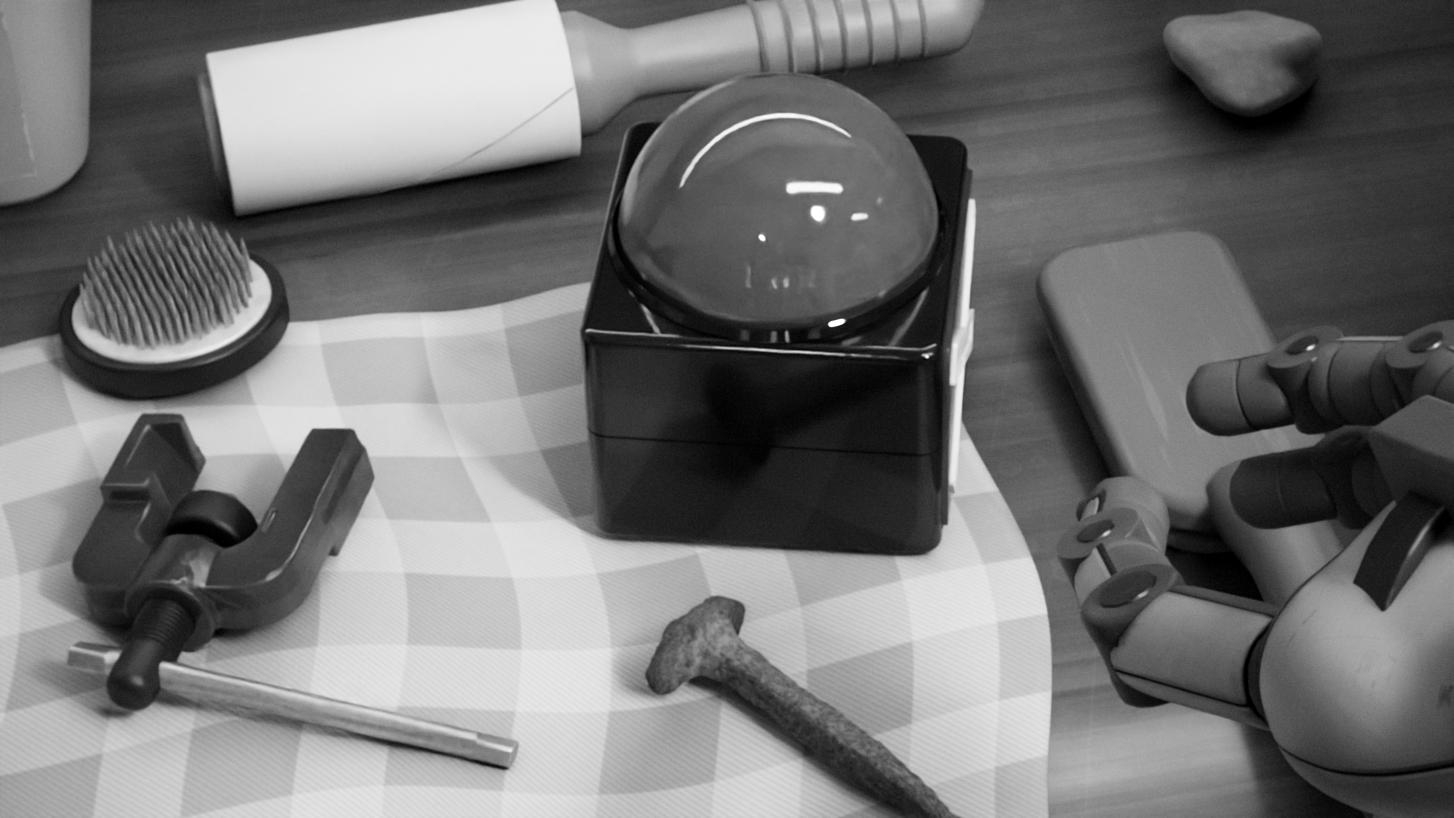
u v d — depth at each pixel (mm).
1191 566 973
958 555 978
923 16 1103
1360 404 735
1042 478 1000
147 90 1147
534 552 987
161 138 1128
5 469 1021
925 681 946
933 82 1131
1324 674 639
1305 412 751
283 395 1038
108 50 1163
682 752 932
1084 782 919
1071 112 1117
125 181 1114
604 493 975
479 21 1084
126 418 1034
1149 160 1099
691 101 956
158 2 1180
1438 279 1053
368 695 951
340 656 962
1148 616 700
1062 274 1031
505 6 1091
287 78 1070
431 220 1093
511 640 963
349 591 979
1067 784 919
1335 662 637
